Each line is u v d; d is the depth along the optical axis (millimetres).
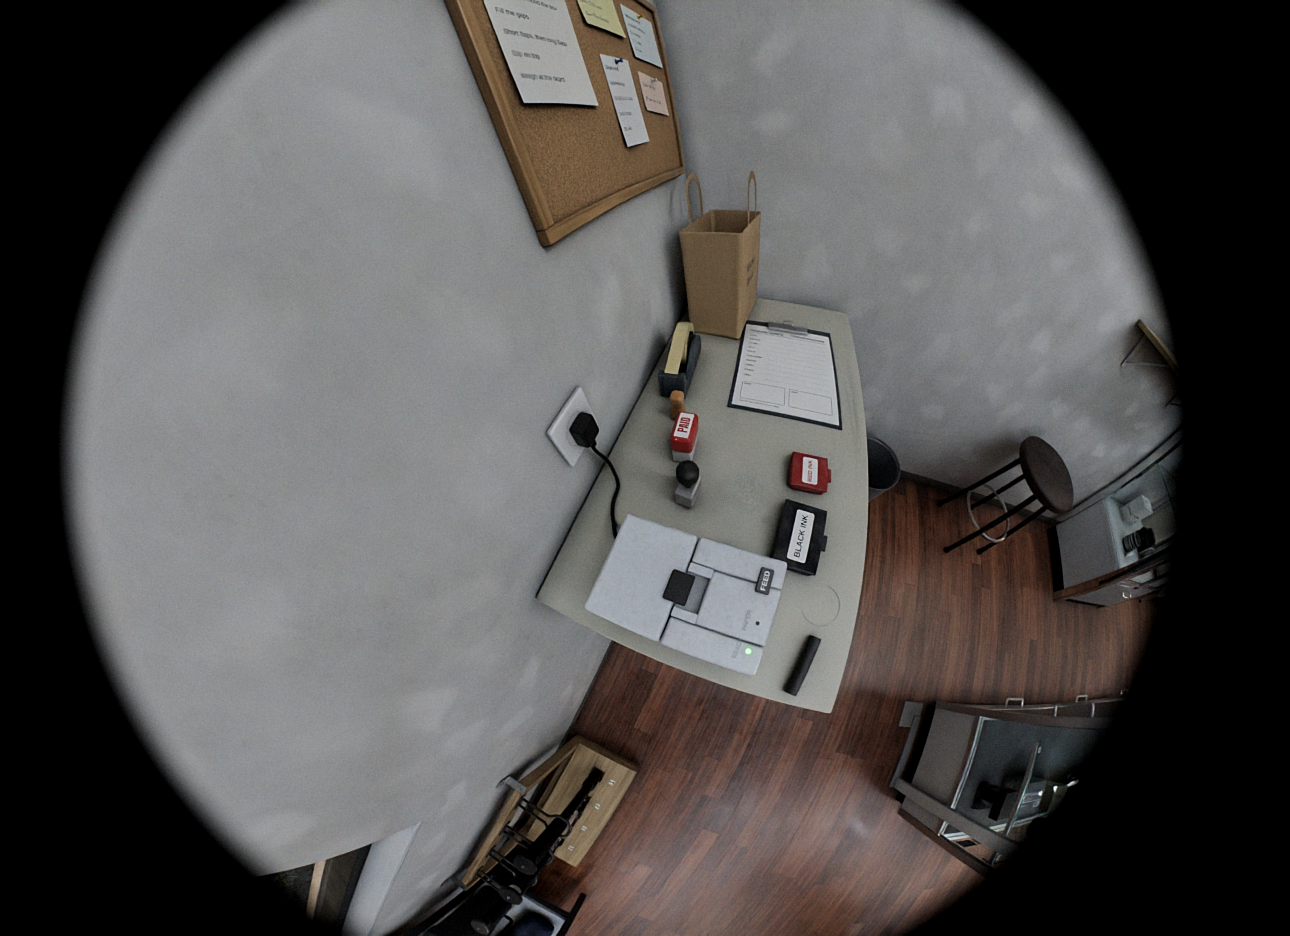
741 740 658
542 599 397
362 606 164
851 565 319
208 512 62
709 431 498
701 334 656
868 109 213
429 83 82
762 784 539
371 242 119
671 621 247
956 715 333
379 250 126
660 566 279
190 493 52
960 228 279
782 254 600
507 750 407
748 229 450
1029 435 444
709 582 260
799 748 582
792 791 490
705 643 228
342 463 144
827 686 244
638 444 517
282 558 107
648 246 458
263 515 96
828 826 353
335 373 128
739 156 437
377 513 174
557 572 417
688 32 214
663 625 247
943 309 445
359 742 138
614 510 456
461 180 151
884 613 746
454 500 244
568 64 147
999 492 611
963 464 731
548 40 113
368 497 166
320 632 128
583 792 511
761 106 316
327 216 87
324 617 132
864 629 744
